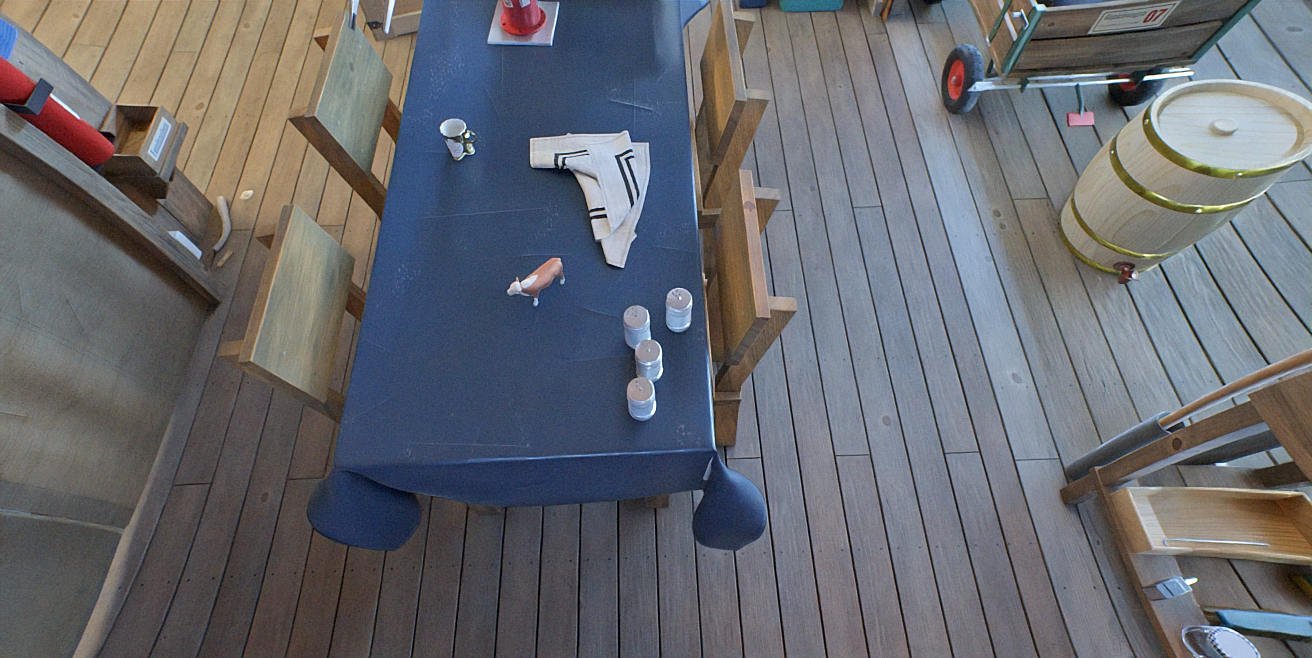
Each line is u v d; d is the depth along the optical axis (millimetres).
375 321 1454
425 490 1406
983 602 1891
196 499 2055
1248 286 2370
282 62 2969
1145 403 2169
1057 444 2106
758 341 1496
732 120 1682
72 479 1853
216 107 2840
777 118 2802
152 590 1938
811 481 2058
